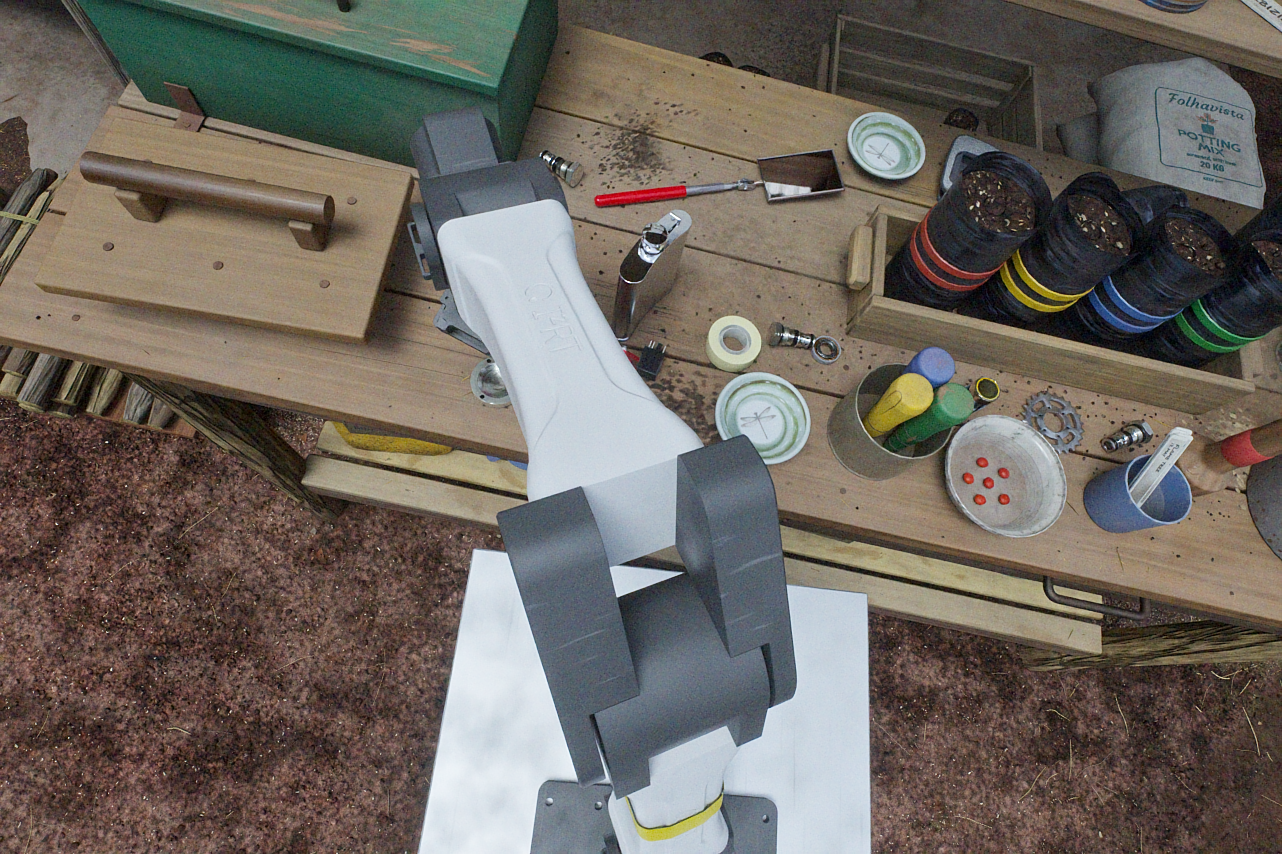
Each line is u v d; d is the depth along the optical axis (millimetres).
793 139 848
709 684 260
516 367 280
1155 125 1488
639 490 250
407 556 1373
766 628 257
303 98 690
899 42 1553
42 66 1614
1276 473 742
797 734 623
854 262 722
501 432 674
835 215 819
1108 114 1583
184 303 599
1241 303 658
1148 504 730
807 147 847
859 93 1680
